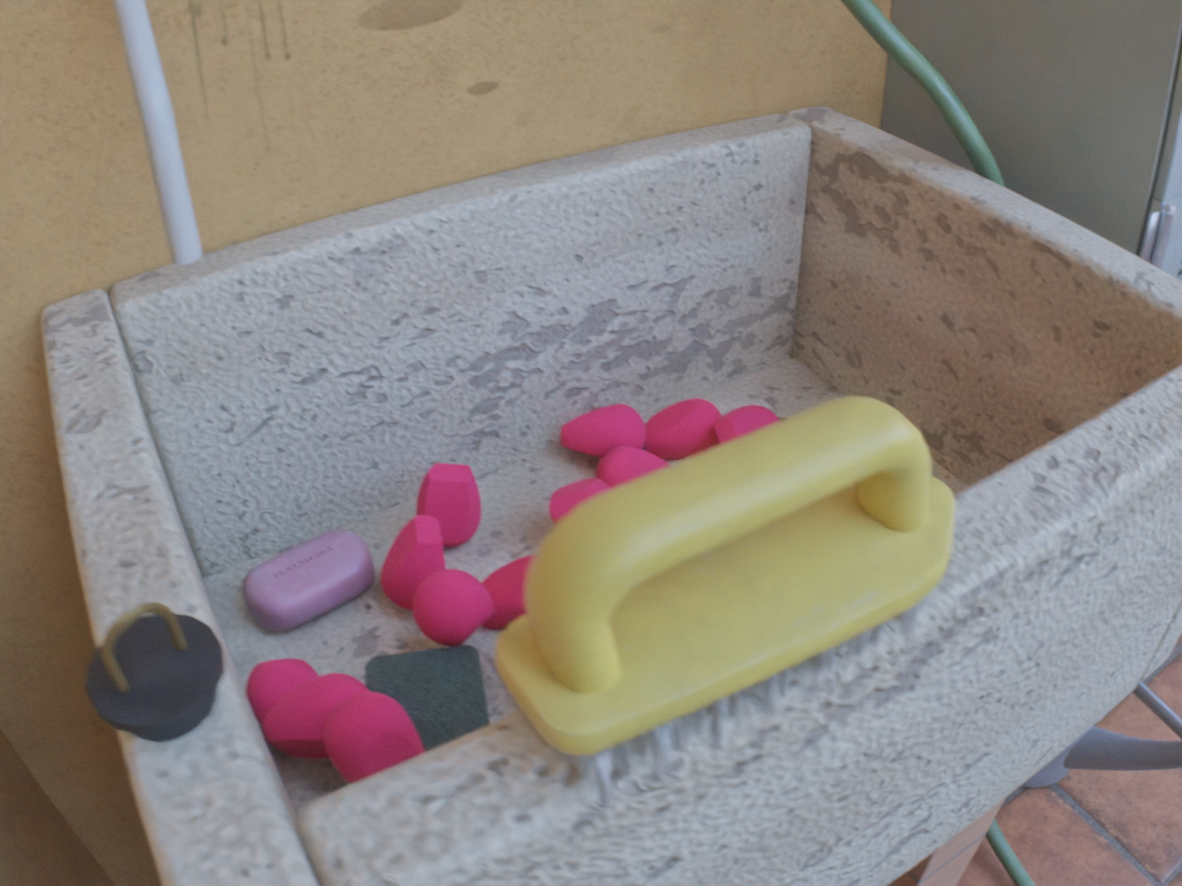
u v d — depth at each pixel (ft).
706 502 0.810
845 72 2.485
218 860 0.827
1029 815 3.115
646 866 1.022
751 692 0.986
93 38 1.521
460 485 2.061
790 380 2.663
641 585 0.949
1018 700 1.429
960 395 2.219
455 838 0.856
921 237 2.160
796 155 2.354
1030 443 2.066
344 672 1.886
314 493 2.143
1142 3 1.767
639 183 2.159
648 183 2.172
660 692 0.845
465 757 0.930
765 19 2.264
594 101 2.155
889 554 0.972
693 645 0.887
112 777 2.437
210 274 1.769
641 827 0.961
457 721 1.666
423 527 1.941
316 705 1.550
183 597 1.104
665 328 2.435
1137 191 1.983
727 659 0.872
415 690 1.721
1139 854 2.916
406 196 2.016
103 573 1.133
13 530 1.929
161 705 0.906
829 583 0.943
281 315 1.877
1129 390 1.774
